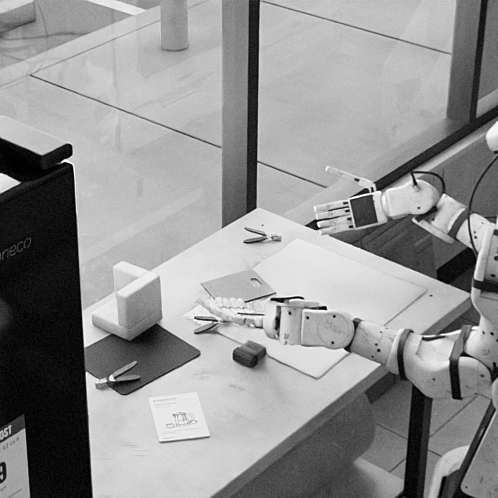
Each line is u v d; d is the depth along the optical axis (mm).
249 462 2633
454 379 2627
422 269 4268
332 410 2803
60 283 1812
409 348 2686
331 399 2803
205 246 3374
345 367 2901
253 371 2899
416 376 2683
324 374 2881
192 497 2548
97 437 2717
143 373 2899
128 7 7555
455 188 4462
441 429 3946
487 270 2498
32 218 1730
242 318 2848
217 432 2719
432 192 3139
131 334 2997
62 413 1905
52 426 1897
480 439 2946
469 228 3050
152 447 2683
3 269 1719
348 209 3264
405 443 3895
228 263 3298
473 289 2521
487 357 2593
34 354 1818
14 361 1792
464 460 3072
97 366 2927
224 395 2827
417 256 4240
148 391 2848
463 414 4005
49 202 1744
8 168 1748
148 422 2754
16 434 1843
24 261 1744
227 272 3261
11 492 1874
